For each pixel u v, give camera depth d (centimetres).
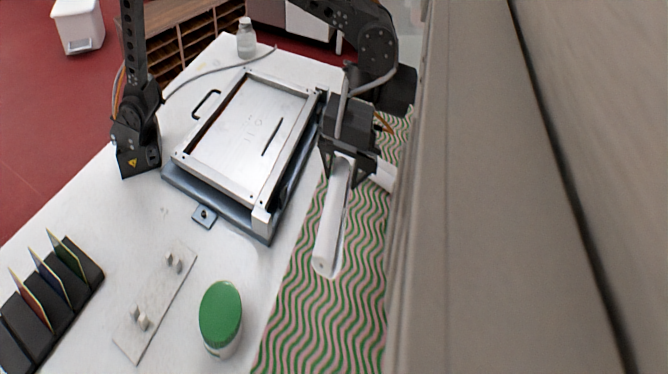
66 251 56.5
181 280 57.7
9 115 207.9
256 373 48.1
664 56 12.6
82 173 77.5
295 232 63.9
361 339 50.6
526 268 13.8
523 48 27.5
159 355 50.4
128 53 66.0
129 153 73.8
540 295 13.1
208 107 93.7
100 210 69.7
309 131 82.0
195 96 97.8
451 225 15.2
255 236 62.7
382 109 54.3
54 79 235.8
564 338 12.1
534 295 13.1
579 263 13.9
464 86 22.8
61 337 53.0
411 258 14.2
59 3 256.2
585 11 18.5
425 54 29.1
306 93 88.3
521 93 22.0
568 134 18.3
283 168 69.7
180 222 66.7
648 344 11.4
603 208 14.6
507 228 15.1
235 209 66.2
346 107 44.5
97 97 217.5
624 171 13.7
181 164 72.3
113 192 73.0
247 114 85.5
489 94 22.0
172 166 75.4
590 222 15.4
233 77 104.2
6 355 50.2
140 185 74.1
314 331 51.5
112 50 263.3
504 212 15.7
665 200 11.6
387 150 78.4
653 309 11.4
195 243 63.2
